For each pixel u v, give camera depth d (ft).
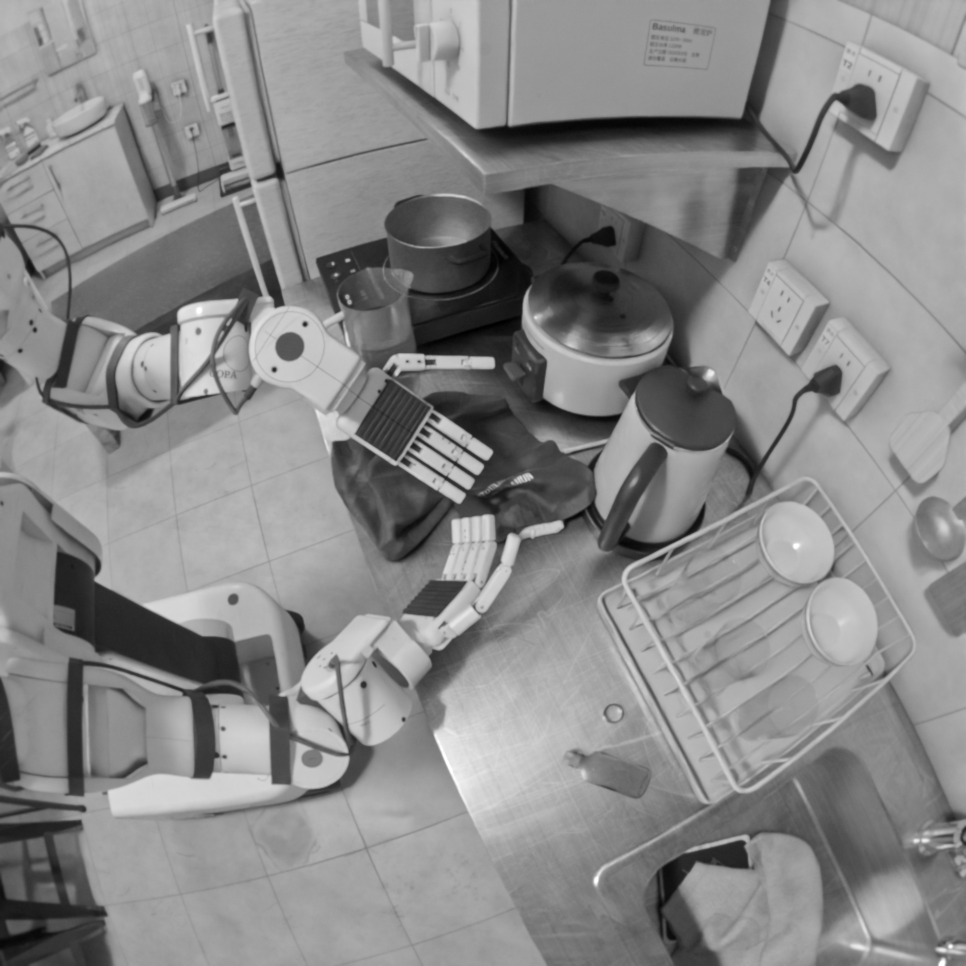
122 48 6.383
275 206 2.890
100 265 8.344
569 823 1.765
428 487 2.438
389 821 4.040
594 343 2.300
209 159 9.407
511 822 1.770
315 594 5.124
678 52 1.294
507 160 1.341
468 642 2.143
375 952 3.379
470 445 2.103
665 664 1.784
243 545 5.375
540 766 1.885
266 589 5.132
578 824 1.762
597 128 1.505
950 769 1.619
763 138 1.612
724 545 2.354
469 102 1.316
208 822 3.891
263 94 2.294
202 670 2.806
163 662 2.452
